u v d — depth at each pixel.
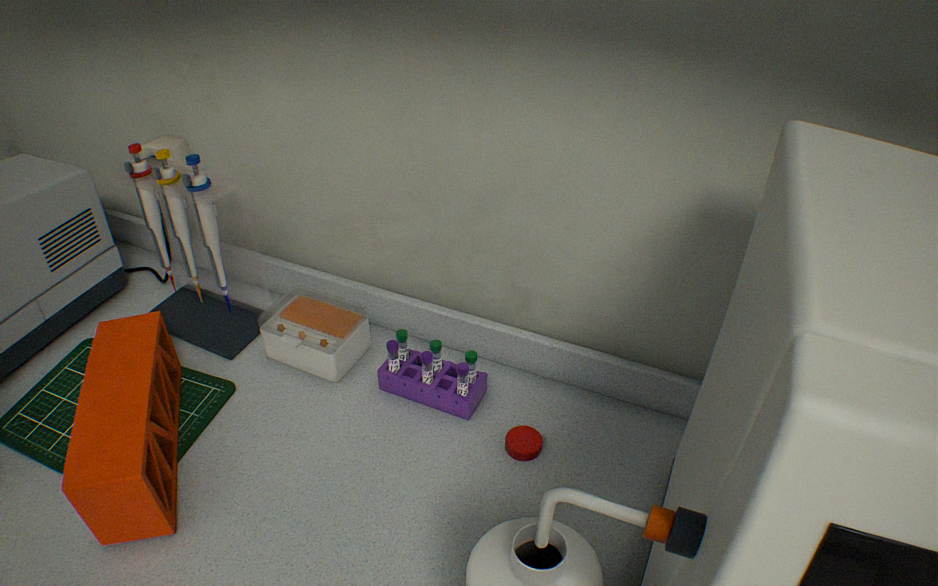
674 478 0.564
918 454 0.173
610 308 0.736
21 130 1.078
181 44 0.776
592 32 0.561
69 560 0.548
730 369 0.380
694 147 0.584
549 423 0.742
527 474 0.678
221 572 0.560
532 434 0.706
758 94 0.528
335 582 0.562
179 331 0.850
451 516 0.631
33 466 0.641
